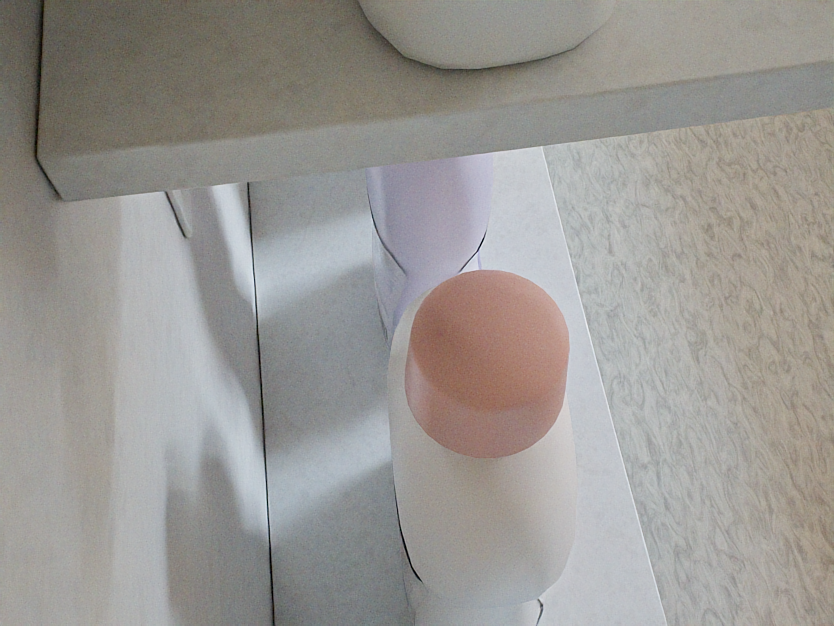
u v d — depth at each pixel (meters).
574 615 0.513
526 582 0.344
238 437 0.469
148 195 0.333
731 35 0.230
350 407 0.573
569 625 0.511
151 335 0.310
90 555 0.224
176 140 0.219
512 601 0.363
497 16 0.209
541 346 0.299
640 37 0.231
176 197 0.367
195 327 0.389
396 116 0.221
